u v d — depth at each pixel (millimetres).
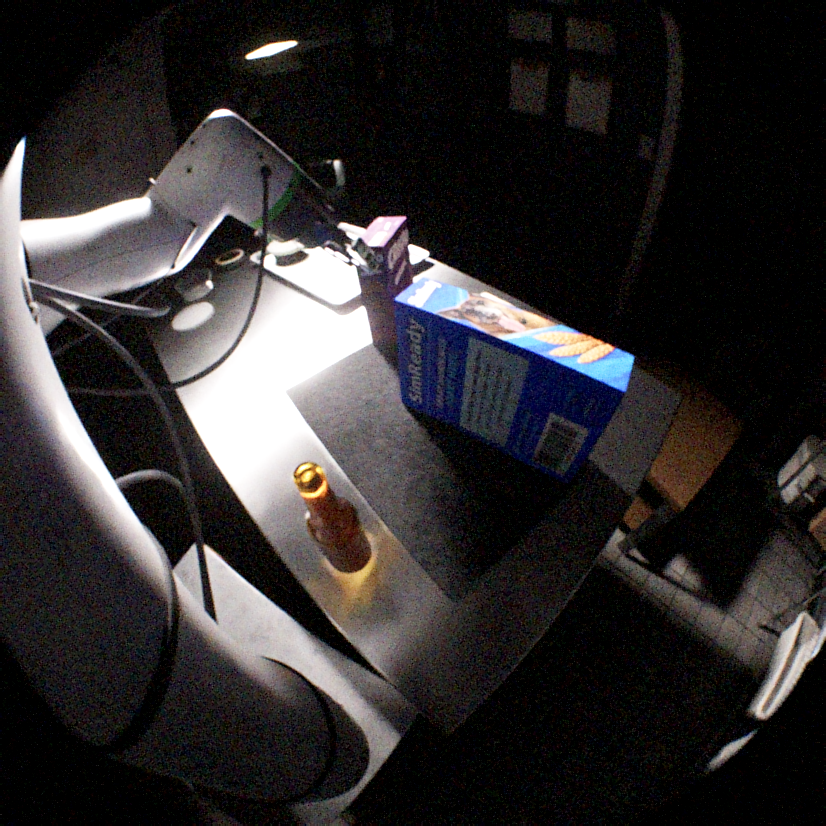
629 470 537
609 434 585
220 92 3222
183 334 809
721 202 2987
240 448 586
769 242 2712
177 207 317
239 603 492
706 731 667
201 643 91
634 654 996
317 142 2992
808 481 968
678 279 2686
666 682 892
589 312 1545
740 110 1844
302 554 471
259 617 480
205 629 101
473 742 863
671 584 1148
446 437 589
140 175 1586
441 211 2364
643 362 1330
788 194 2054
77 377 1970
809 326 1861
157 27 806
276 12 1936
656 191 1279
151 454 1620
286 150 2833
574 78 1162
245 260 1046
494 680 359
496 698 963
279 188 370
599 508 499
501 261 2268
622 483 523
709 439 1072
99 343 1977
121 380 1999
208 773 74
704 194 2861
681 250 3144
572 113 1309
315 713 167
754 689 697
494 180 1915
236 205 361
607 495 512
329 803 289
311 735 148
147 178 1636
